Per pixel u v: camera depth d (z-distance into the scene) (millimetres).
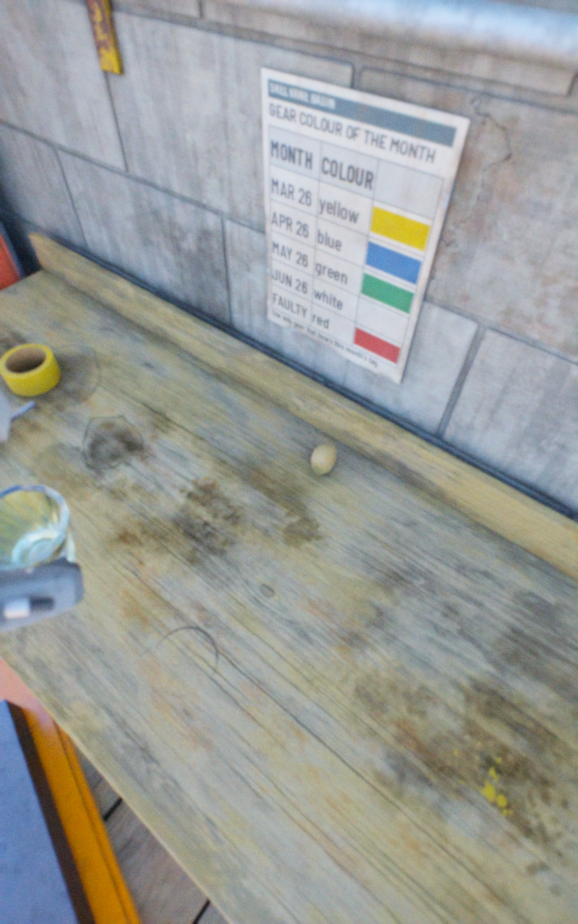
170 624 666
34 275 1190
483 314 599
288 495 798
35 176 1060
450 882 502
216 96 645
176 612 677
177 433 879
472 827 530
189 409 915
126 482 812
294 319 817
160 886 1141
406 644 651
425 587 700
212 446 861
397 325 688
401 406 793
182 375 973
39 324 1071
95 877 1036
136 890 1136
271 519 770
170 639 654
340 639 655
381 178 568
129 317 1078
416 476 793
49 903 936
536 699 609
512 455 709
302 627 665
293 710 601
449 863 511
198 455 848
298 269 741
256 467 833
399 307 667
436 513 777
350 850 517
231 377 964
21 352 952
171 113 711
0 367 914
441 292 617
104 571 714
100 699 608
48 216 1136
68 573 349
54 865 971
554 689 616
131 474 822
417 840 523
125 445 860
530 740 581
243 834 525
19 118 963
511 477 743
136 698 608
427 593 695
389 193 573
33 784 1057
